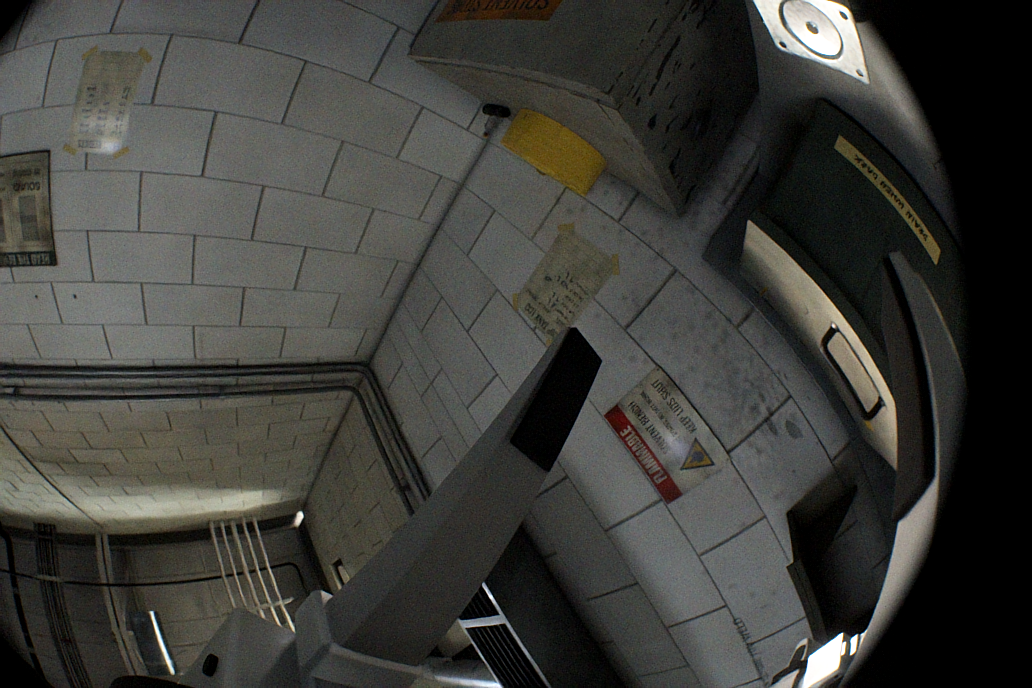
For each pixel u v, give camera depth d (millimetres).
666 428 622
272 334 1272
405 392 1472
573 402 68
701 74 273
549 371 68
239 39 466
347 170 929
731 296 511
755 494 426
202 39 409
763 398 446
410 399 1441
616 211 723
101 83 301
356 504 1961
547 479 882
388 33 635
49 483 882
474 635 776
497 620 682
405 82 781
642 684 471
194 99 522
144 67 363
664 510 600
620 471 709
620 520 689
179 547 2563
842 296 139
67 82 212
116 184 530
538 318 921
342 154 880
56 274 523
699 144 405
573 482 814
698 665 366
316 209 980
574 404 68
